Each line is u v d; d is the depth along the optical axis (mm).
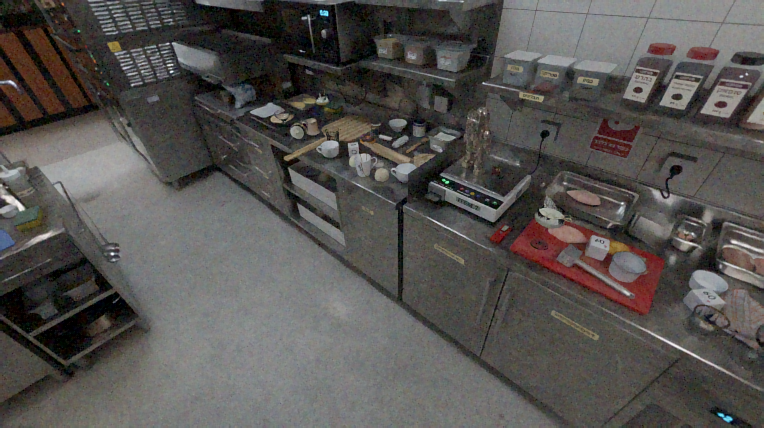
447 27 1672
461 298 1555
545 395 1473
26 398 1790
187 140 3134
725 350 928
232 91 2589
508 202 1394
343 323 2058
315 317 2101
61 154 4079
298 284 2316
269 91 2805
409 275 1783
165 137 2985
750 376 872
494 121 1745
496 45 1548
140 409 1720
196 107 3014
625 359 1085
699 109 1040
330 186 2237
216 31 2928
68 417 1705
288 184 2415
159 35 2644
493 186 1420
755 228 1203
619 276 1104
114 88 2576
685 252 1216
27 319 1644
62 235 1485
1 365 1547
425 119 2051
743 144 953
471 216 1431
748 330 929
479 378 1762
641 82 1099
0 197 1706
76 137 4458
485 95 1707
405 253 1703
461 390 1719
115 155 3990
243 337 2015
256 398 1735
